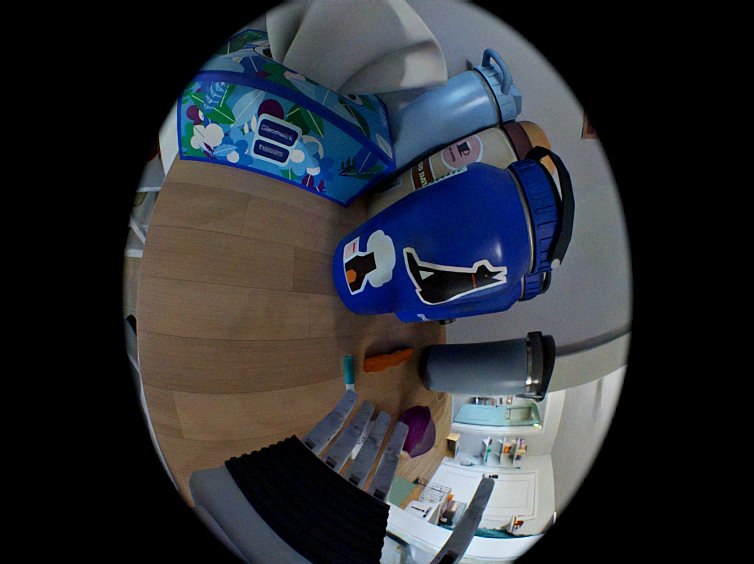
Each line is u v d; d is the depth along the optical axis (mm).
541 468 902
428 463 1943
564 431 800
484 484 66
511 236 68
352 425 130
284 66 51
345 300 176
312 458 70
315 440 95
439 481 1874
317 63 61
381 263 127
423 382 282
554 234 51
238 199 103
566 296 228
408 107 139
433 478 1983
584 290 176
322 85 82
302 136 98
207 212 78
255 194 116
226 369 86
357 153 127
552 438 1085
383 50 51
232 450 69
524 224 64
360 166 143
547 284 169
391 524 534
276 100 60
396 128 156
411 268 112
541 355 142
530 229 62
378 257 128
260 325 116
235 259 103
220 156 74
